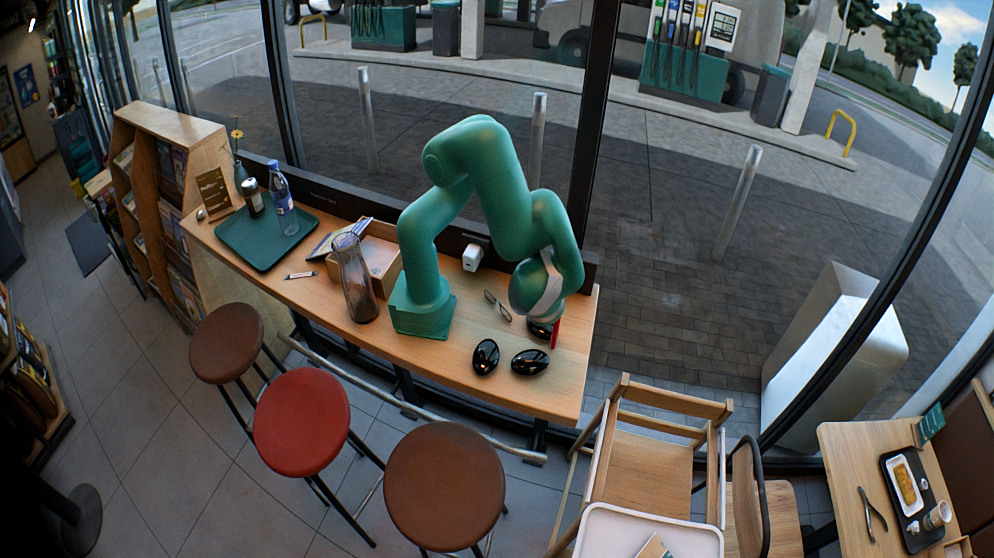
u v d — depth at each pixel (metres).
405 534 0.626
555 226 0.534
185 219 0.879
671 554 0.632
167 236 1.281
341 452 1.307
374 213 0.990
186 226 0.856
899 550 0.491
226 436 1.140
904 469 0.671
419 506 0.683
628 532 0.682
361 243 0.952
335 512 1.081
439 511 0.684
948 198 0.605
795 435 1.400
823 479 1.313
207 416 1.167
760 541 0.616
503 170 0.498
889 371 1.039
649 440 1.079
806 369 1.373
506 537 1.167
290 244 0.906
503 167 0.498
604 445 0.884
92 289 1.308
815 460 1.332
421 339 0.758
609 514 0.720
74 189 1.834
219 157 1.093
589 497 0.745
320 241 0.948
